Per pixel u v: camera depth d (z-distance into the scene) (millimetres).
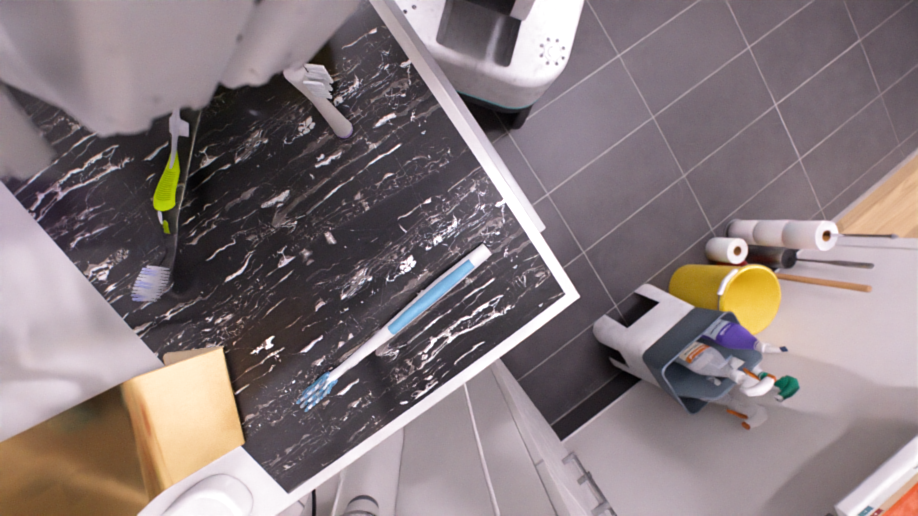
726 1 1103
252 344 200
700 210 1179
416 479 563
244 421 205
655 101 1110
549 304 222
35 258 180
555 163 1089
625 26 1068
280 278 198
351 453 218
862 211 1280
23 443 113
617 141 1108
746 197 1199
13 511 107
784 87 1169
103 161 178
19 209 176
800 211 1238
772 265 1113
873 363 714
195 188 186
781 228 1001
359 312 207
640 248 1164
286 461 212
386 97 194
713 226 1194
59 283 183
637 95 1100
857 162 1250
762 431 746
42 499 116
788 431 712
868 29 1190
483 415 611
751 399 825
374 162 198
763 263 1142
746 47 1132
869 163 1258
